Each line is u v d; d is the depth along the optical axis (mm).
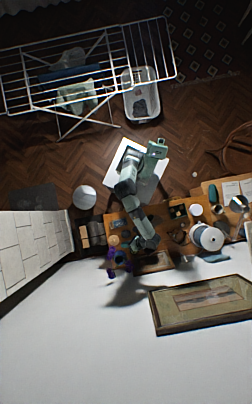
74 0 2718
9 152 2747
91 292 1433
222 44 2682
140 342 791
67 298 1407
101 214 2677
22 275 1415
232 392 524
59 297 1456
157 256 1739
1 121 2746
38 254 1707
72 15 2719
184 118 2704
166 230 1801
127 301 1177
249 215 1836
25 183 2746
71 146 2732
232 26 2685
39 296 1561
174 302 1011
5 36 2736
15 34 2734
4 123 2745
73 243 2694
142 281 1452
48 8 2724
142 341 795
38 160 2741
